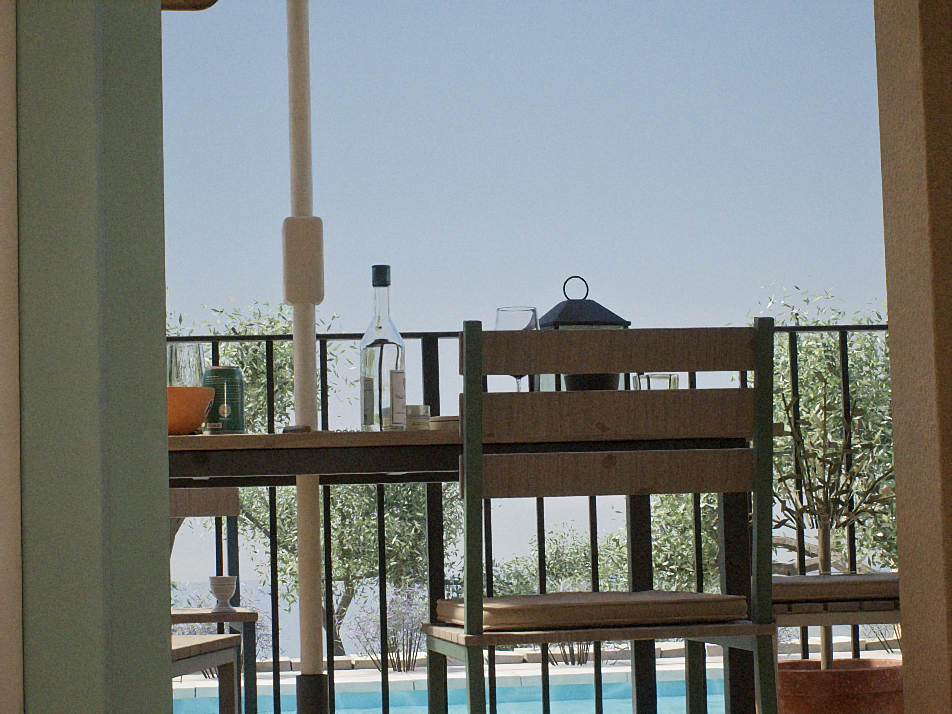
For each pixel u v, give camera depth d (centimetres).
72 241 95.4
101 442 95.0
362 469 328.2
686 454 291.5
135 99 108.6
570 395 288.4
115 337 107.5
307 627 361.7
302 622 362.2
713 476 292.3
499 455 287.5
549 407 288.0
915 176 301.1
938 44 298.3
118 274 107.8
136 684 106.3
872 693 414.1
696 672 327.8
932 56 298.0
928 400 297.5
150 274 108.0
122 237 107.9
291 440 323.4
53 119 95.7
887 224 313.7
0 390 85.5
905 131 305.0
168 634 106.7
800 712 415.1
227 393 339.8
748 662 333.1
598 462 289.6
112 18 108.8
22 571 94.1
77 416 94.8
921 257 299.3
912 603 305.5
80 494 94.6
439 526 450.2
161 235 108.3
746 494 335.2
